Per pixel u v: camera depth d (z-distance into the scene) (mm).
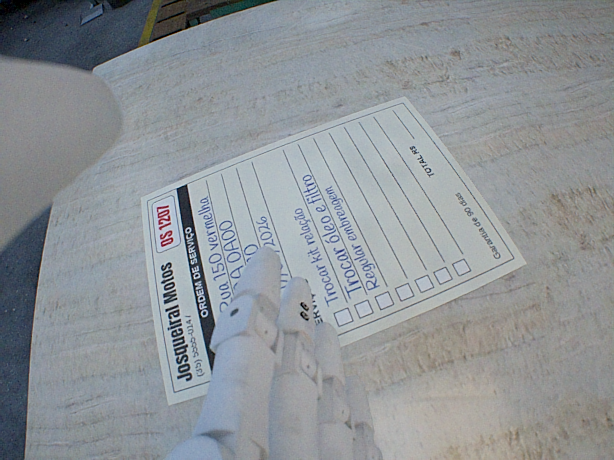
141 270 215
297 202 217
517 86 236
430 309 172
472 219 191
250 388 66
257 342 77
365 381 162
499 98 233
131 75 335
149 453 159
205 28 353
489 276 174
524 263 173
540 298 164
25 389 1025
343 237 200
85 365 189
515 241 181
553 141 207
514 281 171
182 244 217
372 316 176
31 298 1212
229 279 200
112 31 2274
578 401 135
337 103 255
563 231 178
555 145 206
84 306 209
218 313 191
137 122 290
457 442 140
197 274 205
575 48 250
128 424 168
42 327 207
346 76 269
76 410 176
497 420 141
